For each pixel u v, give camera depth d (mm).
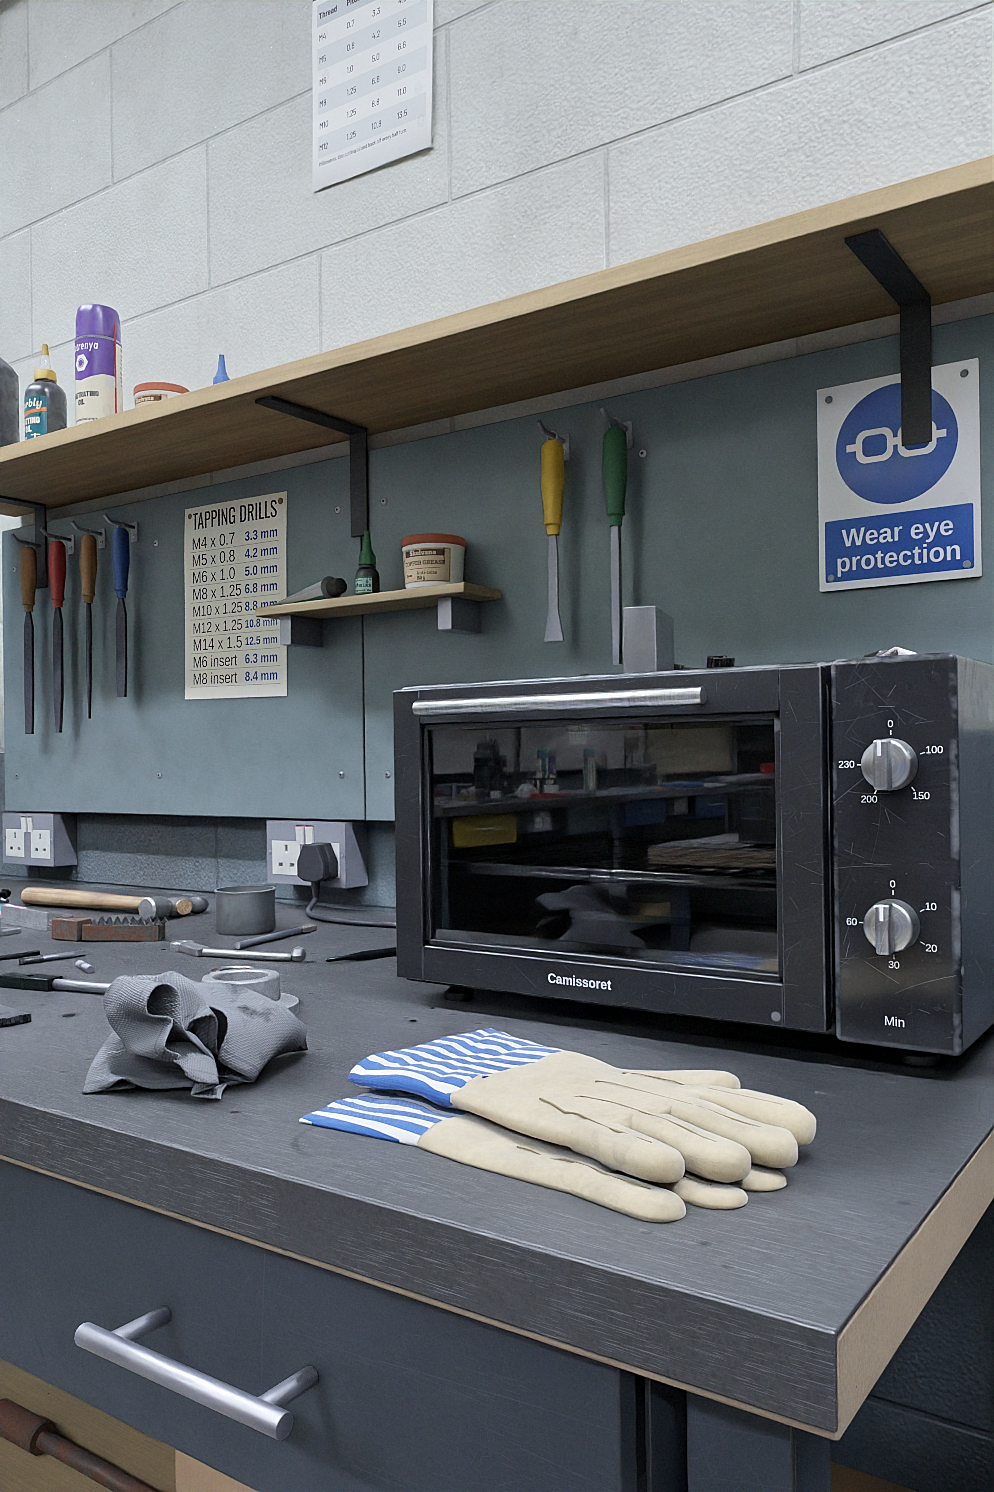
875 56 1122
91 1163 627
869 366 1094
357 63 1508
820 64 1154
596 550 1268
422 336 1164
